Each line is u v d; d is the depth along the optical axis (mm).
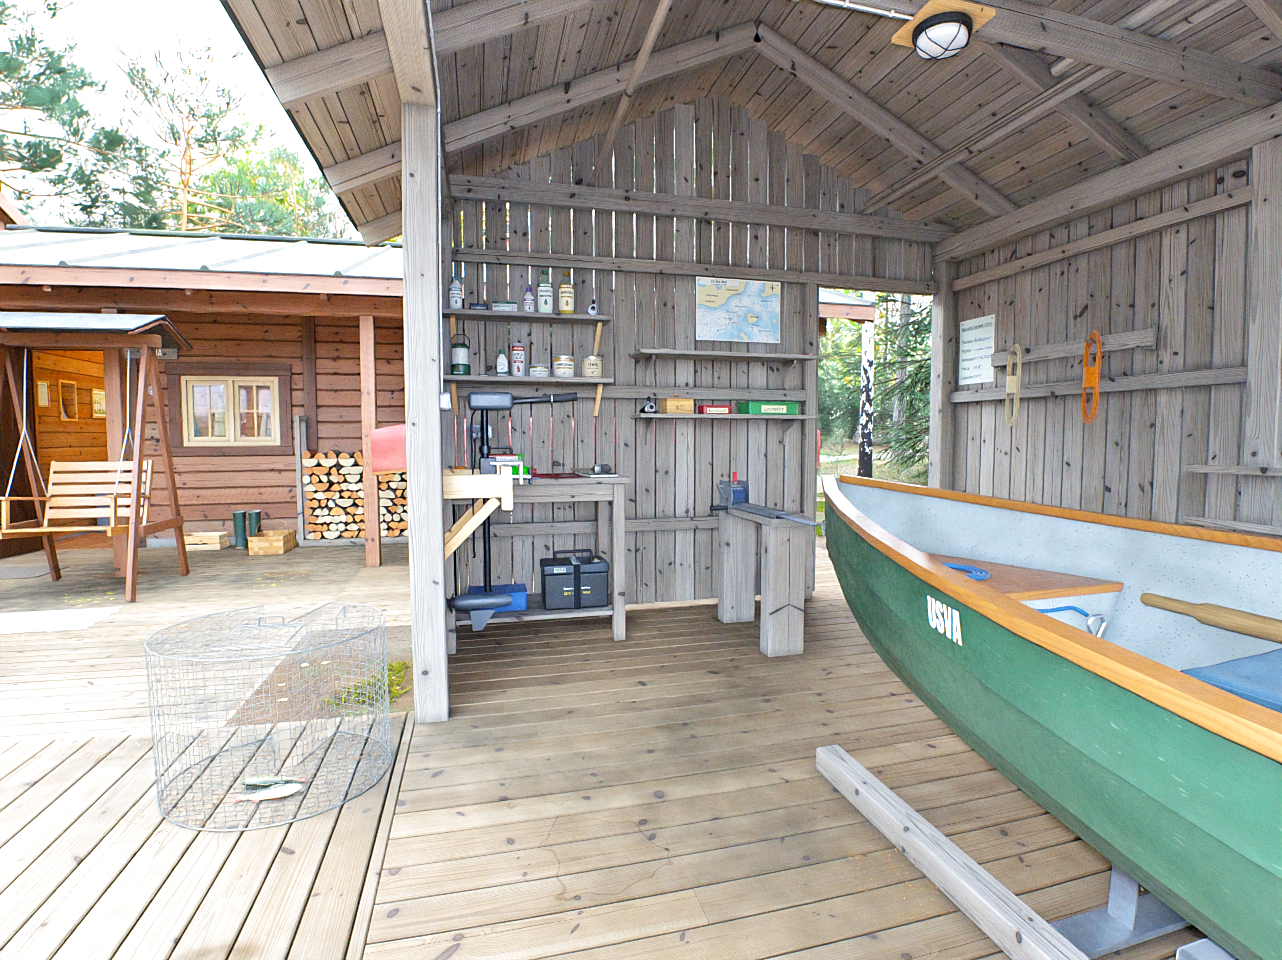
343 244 7075
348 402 6466
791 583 3042
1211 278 2670
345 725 2297
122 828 1641
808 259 4029
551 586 3289
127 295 4612
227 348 6149
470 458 3582
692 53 3174
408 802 1807
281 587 4456
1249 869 620
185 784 1865
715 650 3144
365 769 1988
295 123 2403
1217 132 2522
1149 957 1213
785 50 3299
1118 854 909
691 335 3864
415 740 2190
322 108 2350
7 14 15065
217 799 1792
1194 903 723
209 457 6169
